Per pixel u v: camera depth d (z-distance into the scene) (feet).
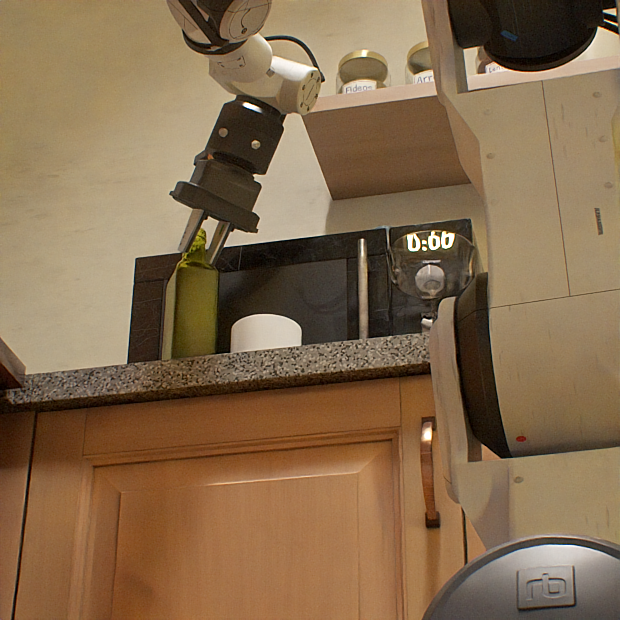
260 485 5.091
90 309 8.012
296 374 5.210
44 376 5.460
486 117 3.690
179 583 4.970
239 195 6.063
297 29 8.730
